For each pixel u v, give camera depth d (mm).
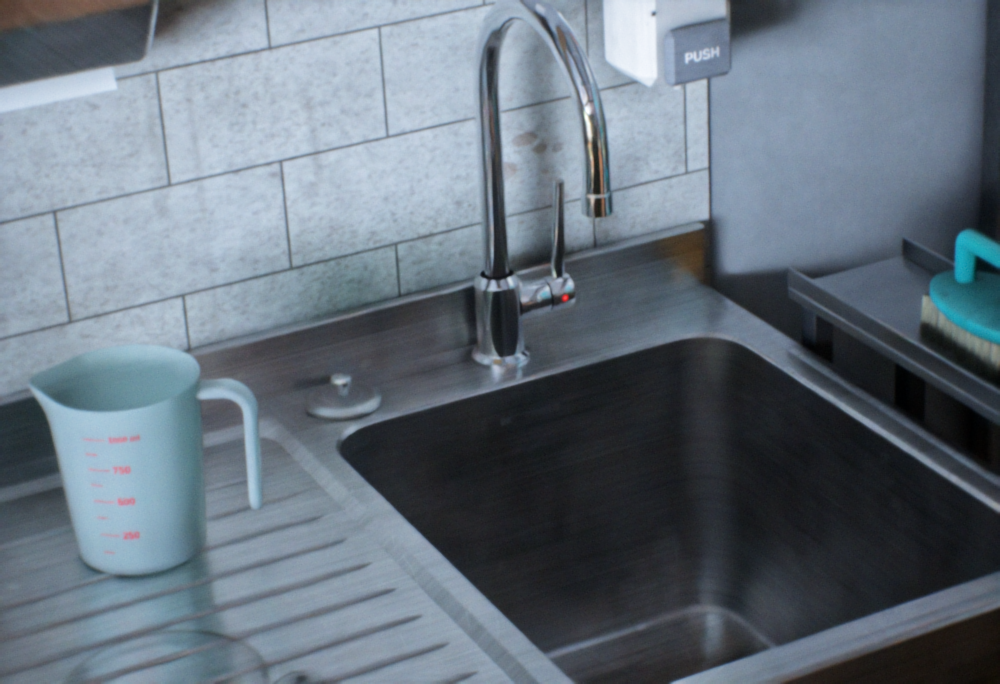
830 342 2142
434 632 1734
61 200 1942
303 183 2039
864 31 2262
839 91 2274
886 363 2427
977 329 1939
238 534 1881
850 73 2273
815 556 2104
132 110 1942
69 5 1748
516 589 2165
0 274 1940
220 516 1908
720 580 2249
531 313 2117
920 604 1722
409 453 2065
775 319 2339
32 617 1783
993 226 2388
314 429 2027
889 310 2088
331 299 2093
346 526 1884
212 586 1810
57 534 1897
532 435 2119
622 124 2169
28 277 1953
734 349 2153
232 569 1826
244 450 2012
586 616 2212
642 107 2172
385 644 1723
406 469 2069
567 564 2183
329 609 1768
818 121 2276
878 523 2001
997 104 2334
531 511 2145
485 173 2052
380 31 2021
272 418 2050
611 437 2160
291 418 2048
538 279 2124
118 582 1823
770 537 2168
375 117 2048
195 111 1968
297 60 1995
